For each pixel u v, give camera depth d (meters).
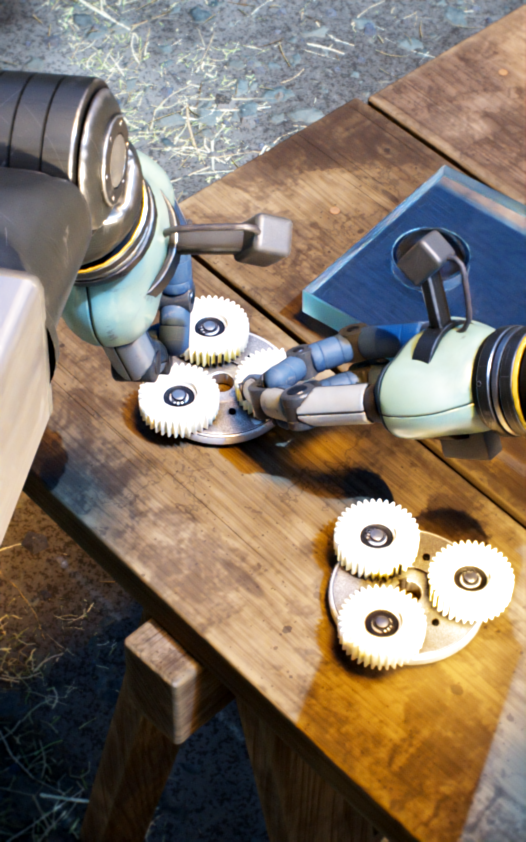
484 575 1.038
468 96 1.337
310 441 1.129
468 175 1.292
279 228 0.823
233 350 1.145
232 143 2.508
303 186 1.273
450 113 1.325
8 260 0.636
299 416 1.042
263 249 0.819
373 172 1.283
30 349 0.622
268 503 1.098
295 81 2.594
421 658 1.017
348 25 2.677
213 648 1.035
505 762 0.988
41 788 1.878
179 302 0.933
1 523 0.620
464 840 0.957
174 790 1.880
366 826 1.234
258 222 0.820
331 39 2.655
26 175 0.673
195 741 1.917
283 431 1.133
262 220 0.820
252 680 1.020
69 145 0.685
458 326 1.019
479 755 0.990
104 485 1.105
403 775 0.982
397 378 1.003
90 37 2.651
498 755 0.990
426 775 0.982
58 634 1.999
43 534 2.085
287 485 1.107
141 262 0.814
